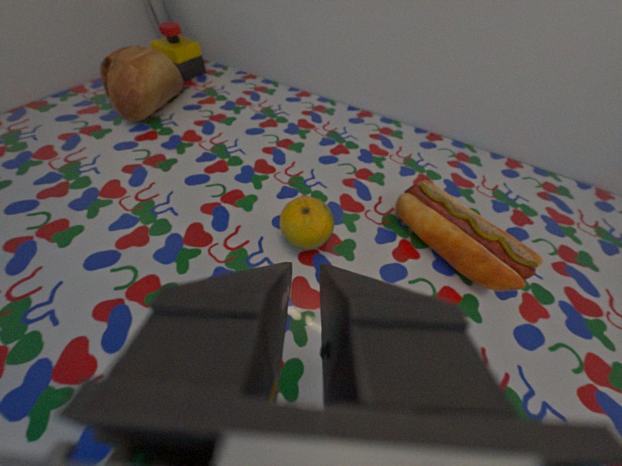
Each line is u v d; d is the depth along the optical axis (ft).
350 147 1.131
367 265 0.748
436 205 0.743
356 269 0.736
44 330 0.565
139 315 0.604
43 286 0.627
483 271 0.651
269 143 1.097
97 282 0.646
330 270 0.317
